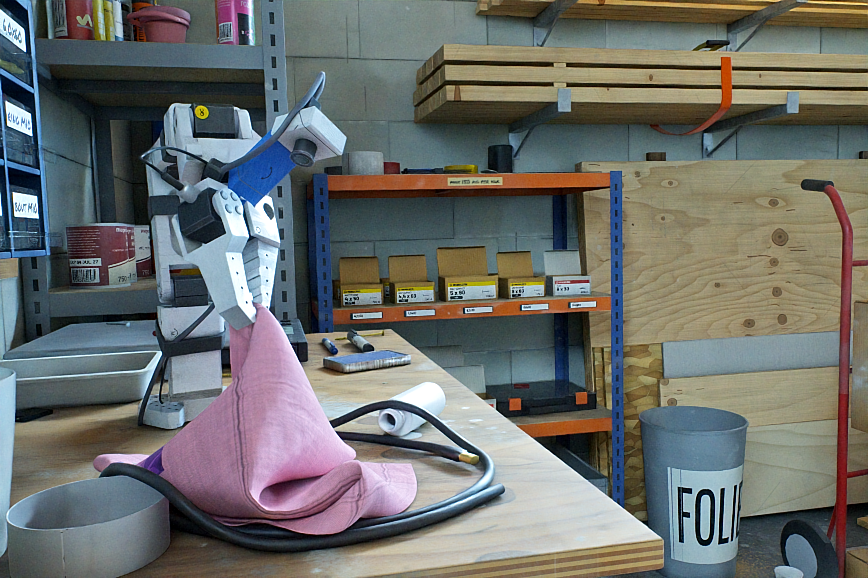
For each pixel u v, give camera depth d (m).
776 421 2.511
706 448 2.027
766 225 2.608
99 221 1.784
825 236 2.659
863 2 2.444
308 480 0.490
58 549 0.364
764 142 2.738
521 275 2.243
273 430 0.432
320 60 2.364
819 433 2.532
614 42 2.578
